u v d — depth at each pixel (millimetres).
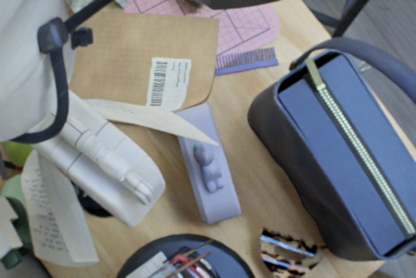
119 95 677
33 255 689
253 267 658
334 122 496
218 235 662
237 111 679
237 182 669
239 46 685
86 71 681
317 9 1606
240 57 687
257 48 689
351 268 657
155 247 642
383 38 1597
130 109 481
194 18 686
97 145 255
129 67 680
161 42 682
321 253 633
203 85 665
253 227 663
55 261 485
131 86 678
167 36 683
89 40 241
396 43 1595
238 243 661
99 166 256
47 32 192
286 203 666
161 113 527
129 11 691
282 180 670
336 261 658
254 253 660
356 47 360
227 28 688
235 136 676
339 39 393
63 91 212
